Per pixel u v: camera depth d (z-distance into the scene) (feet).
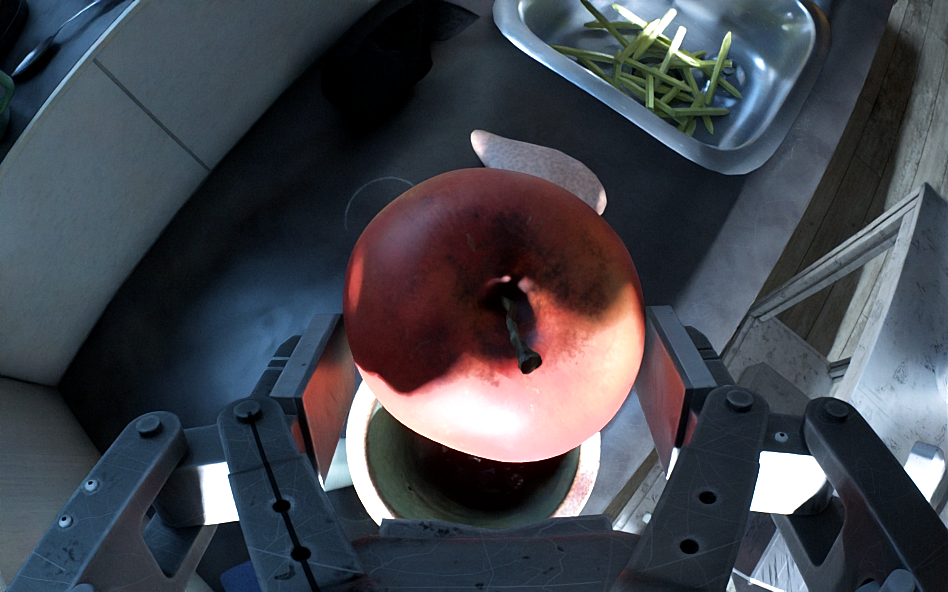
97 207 1.730
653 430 0.387
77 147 1.493
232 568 1.672
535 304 0.374
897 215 2.171
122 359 2.014
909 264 1.879
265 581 0.184
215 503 0.304
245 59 1.902
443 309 0.356
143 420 0.294
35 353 1.811
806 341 4.632
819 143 1.940
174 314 2.032
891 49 5.274
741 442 0.264
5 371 1.690
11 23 1.352
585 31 2.778
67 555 0.199
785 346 4.180
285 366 0.364
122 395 1.978
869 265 4.713
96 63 1.360
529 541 0.226
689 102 2.634
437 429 0.375
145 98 1.625
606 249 0.371
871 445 0.242
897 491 0.207
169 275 2.074
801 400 3.754
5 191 1.315
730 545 0.186
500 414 0.352
